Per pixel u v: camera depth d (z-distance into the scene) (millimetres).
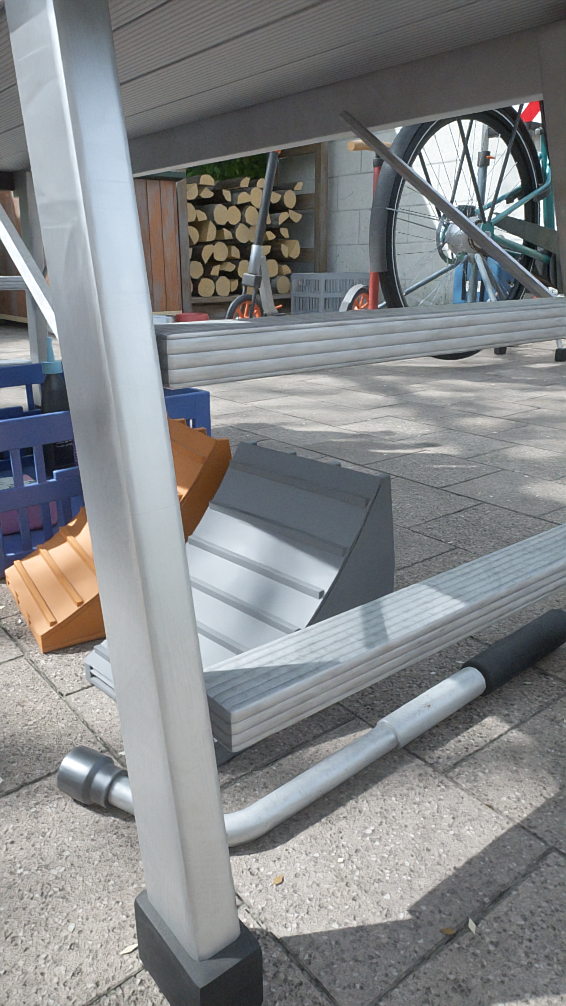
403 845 418
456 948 356
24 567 736
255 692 324
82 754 449
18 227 3262
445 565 798
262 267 2675
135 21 501
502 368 2203
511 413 1568
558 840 421
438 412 1586
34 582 701
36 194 291
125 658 304
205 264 4404
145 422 279
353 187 4355
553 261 2301
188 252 3928
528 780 470
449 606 402
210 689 327
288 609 529
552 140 506
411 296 3279
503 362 2327
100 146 265
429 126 1854
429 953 354
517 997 332
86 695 565
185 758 295
